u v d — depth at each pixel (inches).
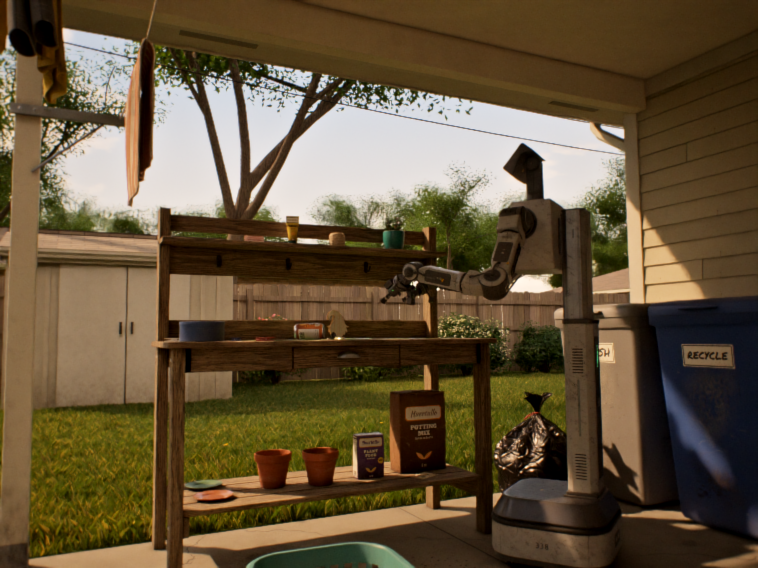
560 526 89.48
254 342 93.71
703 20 127.92
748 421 103.83
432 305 128.94
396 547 103.48
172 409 89.14
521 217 92.80
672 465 127.18
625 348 126.11
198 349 91.64
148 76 69.34
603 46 139.16
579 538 87.93
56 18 46.47
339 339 100.48
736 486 106.33
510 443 130.63
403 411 113.64
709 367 109.67
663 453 126.17
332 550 73.12
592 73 150.32
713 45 139.16
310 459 103.53
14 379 94.94
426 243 130.59
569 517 89.32
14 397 94.77
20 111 97.05
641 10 123.71
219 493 98.56
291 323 117.85
